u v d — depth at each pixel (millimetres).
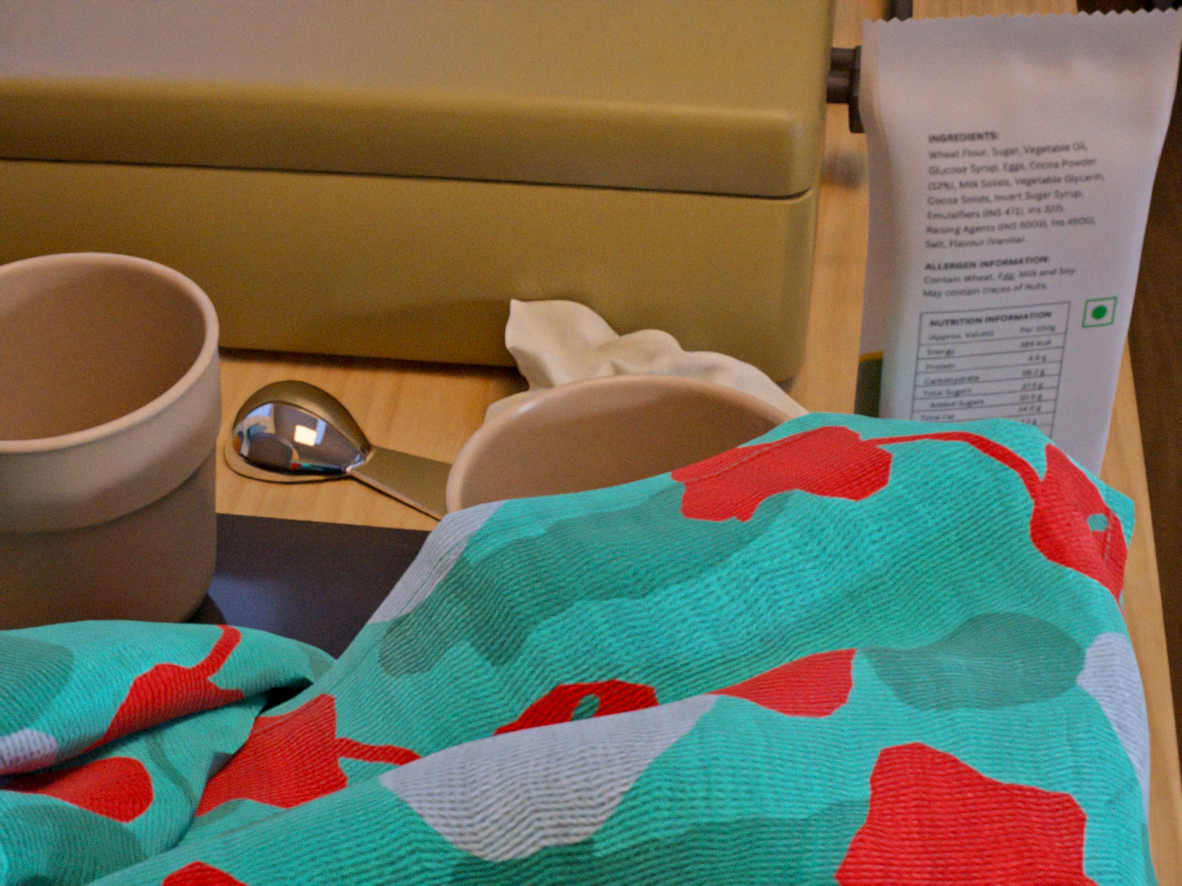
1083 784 373
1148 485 2065
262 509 613
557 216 622
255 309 659
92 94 620
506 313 645
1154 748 524
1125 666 404
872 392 495
